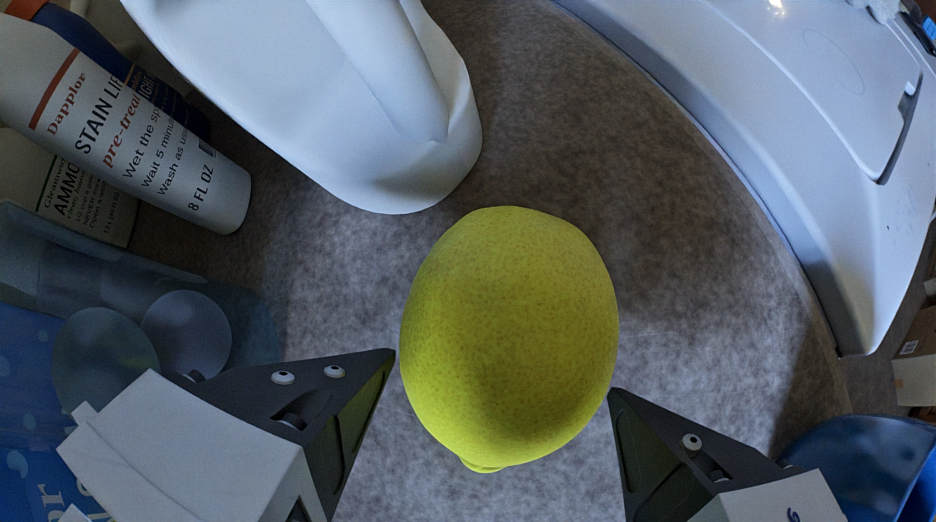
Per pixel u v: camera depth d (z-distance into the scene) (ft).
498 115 0.597
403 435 0.475
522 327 0.256
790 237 0.436
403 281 0.549
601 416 0.414
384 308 0.544
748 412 0.346
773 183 0.432
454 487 0.433
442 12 0.744
